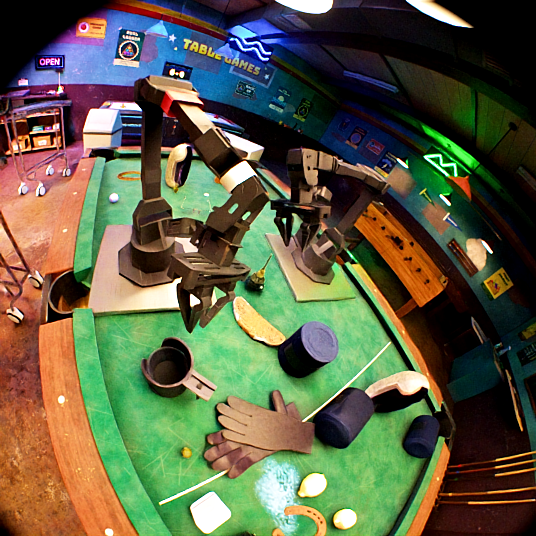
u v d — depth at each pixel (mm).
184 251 573
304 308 690
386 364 725
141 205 364
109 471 212
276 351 550
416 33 432
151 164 322
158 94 181
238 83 2544
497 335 2508
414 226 3571
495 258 2338
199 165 1033
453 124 1489
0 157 252
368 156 3818
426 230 3380
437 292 1613
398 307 2809
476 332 2494
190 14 1051
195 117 207
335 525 304
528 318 1937
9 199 916
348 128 3879
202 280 230
